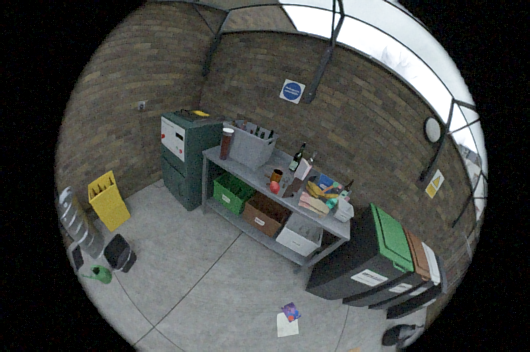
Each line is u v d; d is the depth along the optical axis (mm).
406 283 482
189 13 425
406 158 846
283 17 1407
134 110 798
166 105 1167
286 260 1405
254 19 1116
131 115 795
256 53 1040
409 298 507
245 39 978
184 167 1091
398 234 682
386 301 713
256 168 1078
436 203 718
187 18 478
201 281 910
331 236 1577
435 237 760
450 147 436
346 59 751
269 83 1154
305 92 1064
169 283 740
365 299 786
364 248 715
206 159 1099
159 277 728
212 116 1205
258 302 922
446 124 379
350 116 988
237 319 719
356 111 941
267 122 1347
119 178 927
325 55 759
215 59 1222
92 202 412
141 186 1324
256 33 902
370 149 1013
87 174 418
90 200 386
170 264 893
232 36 993
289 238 1246
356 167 1140
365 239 770
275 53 975
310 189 1082
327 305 986
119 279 402
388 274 546
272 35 871
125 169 987
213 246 1261
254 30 870
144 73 640
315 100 1061
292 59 955
